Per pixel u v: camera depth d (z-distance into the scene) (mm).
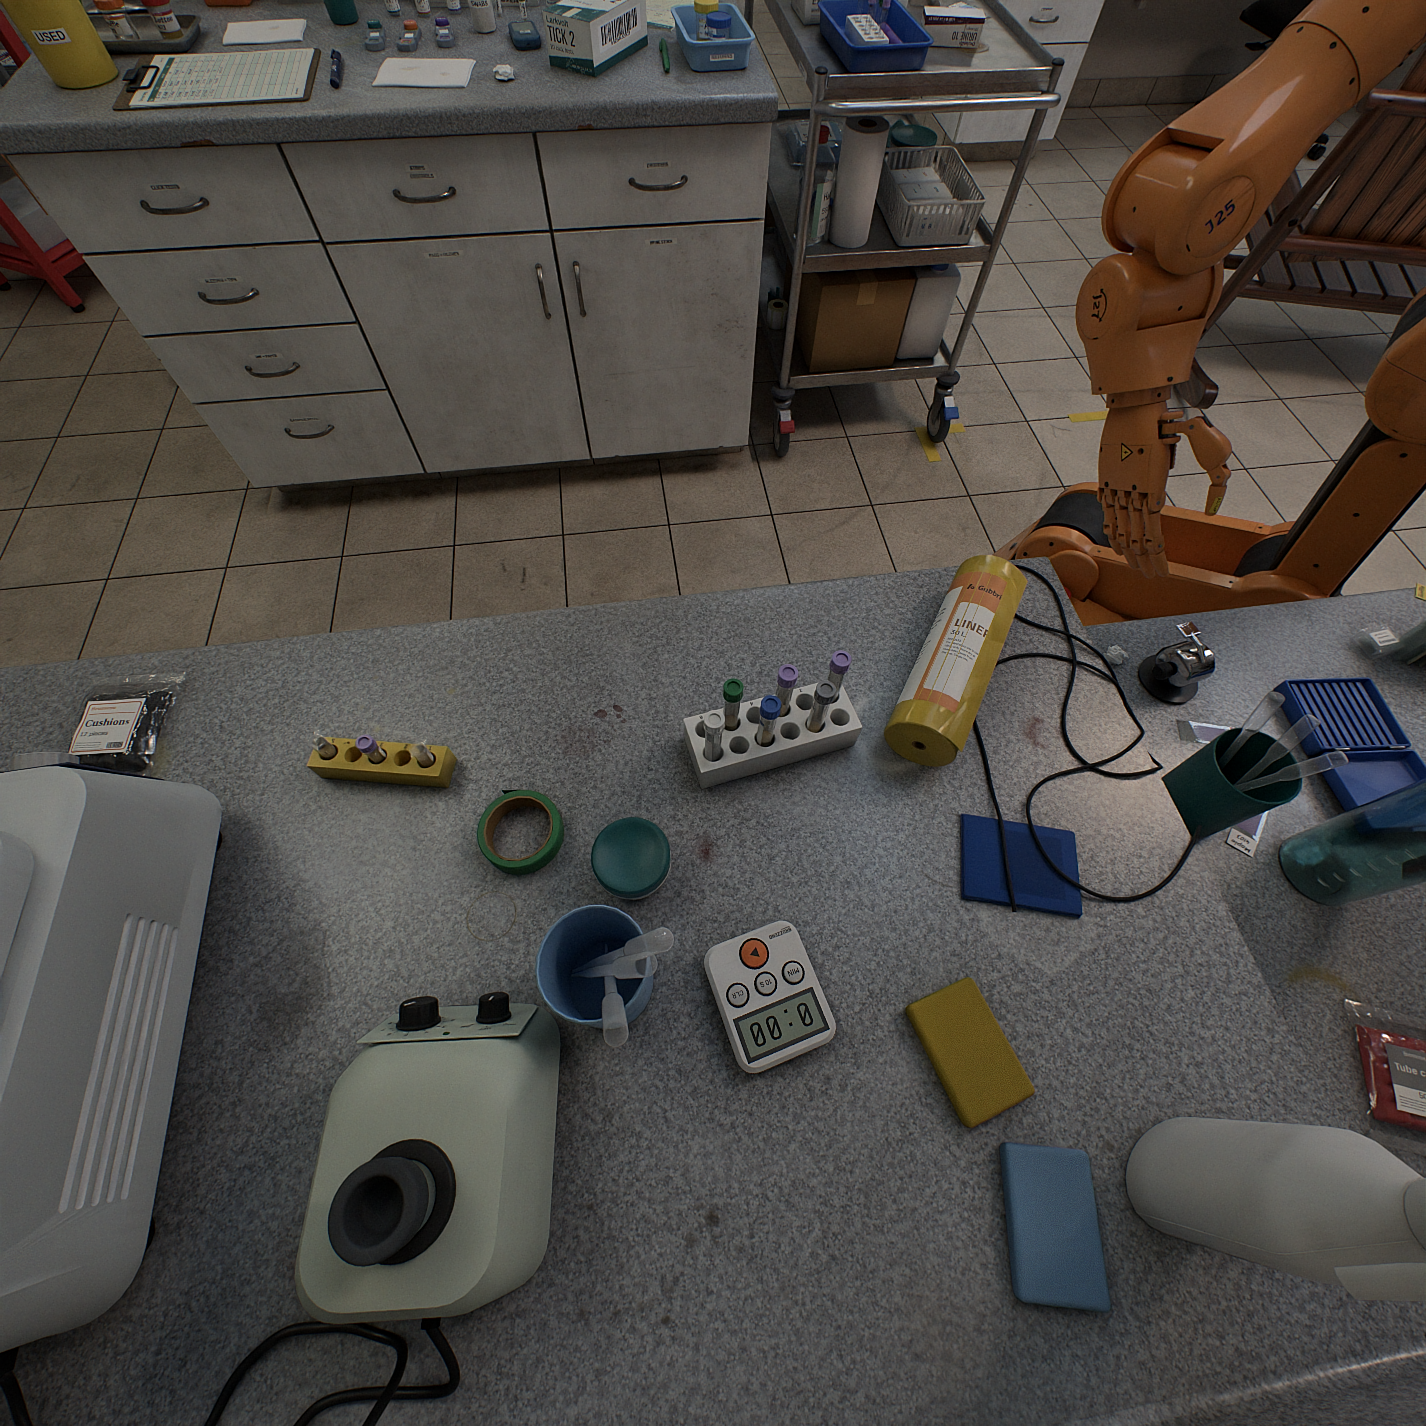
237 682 598
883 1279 406
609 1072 456
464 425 1728
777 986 469
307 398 1604
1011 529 1936
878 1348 390
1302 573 1098
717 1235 414
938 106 1320
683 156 1299
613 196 1339
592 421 1775
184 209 1229
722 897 515
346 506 1925
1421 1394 364
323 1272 328
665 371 1682
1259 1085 460
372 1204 323
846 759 574
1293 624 806
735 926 505
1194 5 3060
